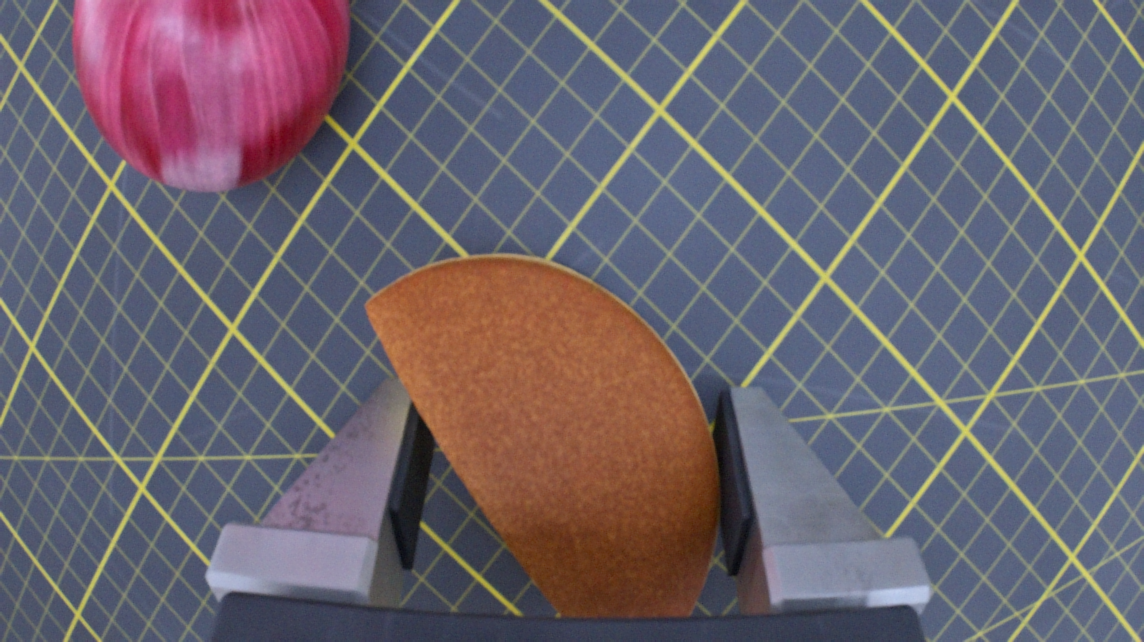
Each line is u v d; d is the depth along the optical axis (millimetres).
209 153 114
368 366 157
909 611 91
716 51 151
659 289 155
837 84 151
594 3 151
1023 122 150
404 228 155
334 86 133
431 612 91
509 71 152
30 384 160
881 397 155
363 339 157
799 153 152
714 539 138
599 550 128
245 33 107
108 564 163
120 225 157
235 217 156
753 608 114
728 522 132
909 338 154
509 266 134
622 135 153
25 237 158
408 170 154
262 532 106
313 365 158
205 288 157
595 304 134
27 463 162
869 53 150
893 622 90
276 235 156
